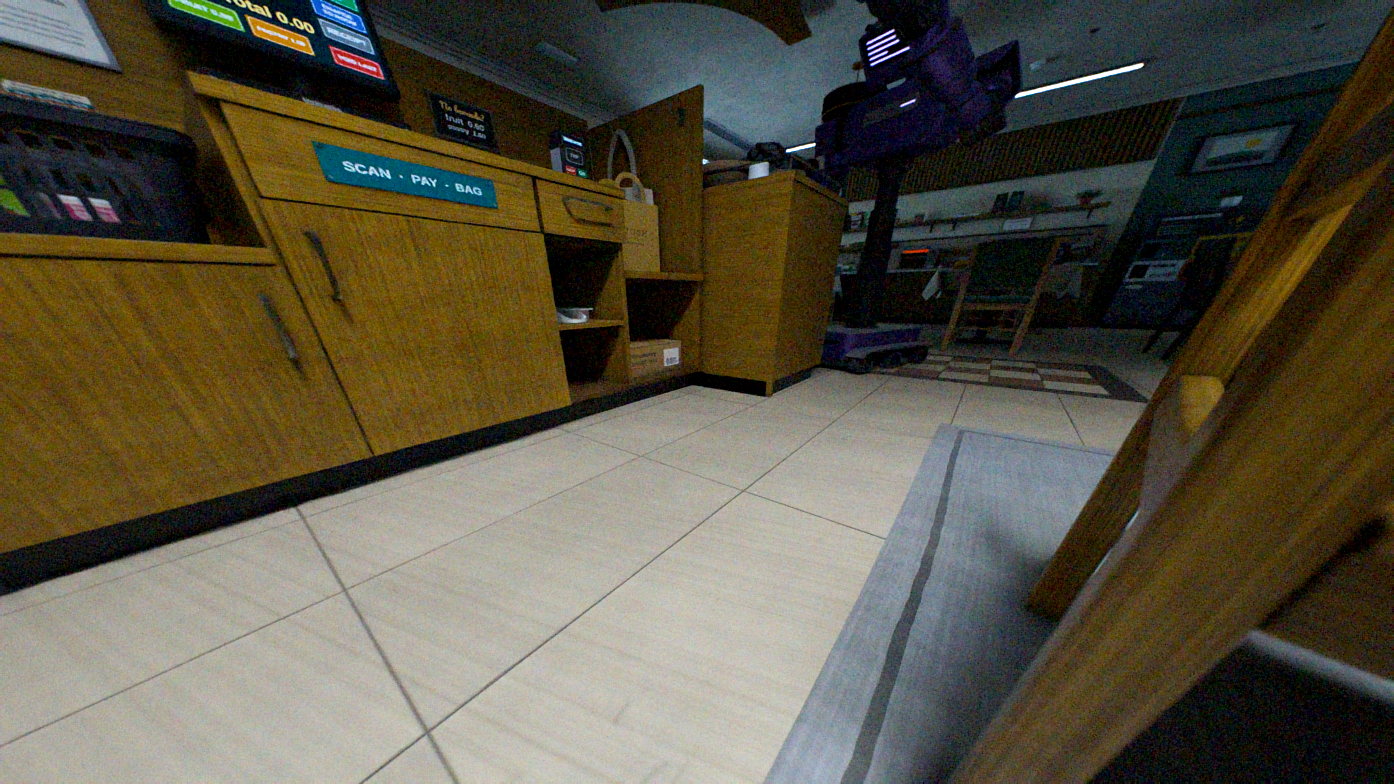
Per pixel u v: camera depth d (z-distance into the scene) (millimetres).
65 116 490
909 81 1622
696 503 772
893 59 1637
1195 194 3831
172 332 563
